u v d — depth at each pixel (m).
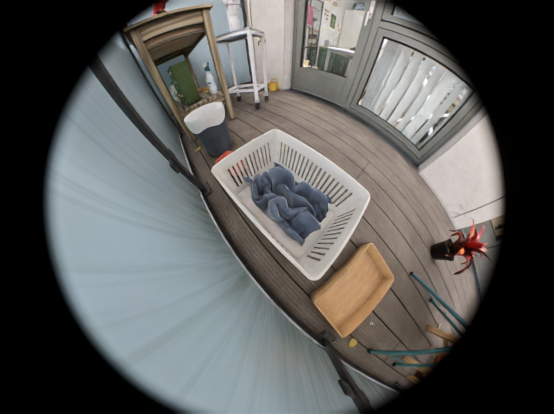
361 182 0.523
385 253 0.364
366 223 0.431
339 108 0.958
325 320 0.279
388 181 0.529
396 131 0.645
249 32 0.280
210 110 0.477
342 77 0.684
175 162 0.301
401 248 0.360
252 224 0.449
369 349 0.171
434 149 0.393
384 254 0.363
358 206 0.293
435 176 0.426
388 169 0.572
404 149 0.668
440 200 0.436
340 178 0.328
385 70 0.362
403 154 0.668
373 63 0.376
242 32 0.278
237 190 0.487
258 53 0.881
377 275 0.326
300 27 0.418
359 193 0.301
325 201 0.367
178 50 0.290
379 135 0.761
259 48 0.800
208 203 0.467
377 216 0.441
